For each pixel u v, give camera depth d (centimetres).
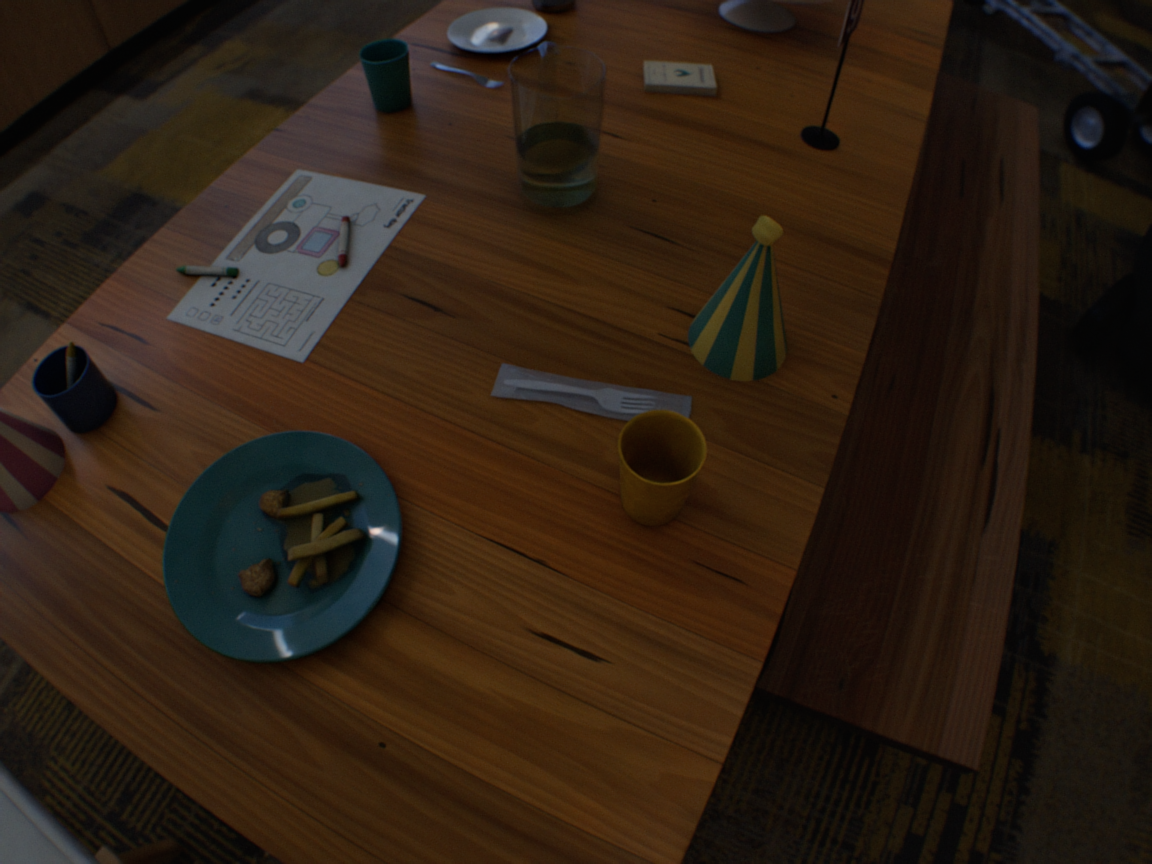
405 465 70.3
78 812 112.0
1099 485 154.1
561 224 89.5
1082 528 147.8
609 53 114.2
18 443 64.1
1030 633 134.6
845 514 100.1
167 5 260.7
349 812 52.5
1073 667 130.1
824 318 81.6
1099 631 134.1
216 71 251.9
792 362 77.9
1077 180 222.5
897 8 131.0
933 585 94.0
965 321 121.2
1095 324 163.2
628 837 52.0
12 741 118.0
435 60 112.9
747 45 117.5
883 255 87.9
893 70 115.4
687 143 99.8
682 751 55.8
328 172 95.9
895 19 127.8
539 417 73.5
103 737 120.3
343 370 76.6
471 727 56.7
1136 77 226.0
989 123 159.0
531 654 60.3
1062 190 218.3
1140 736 121.1
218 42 266.2
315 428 72.5
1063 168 225.9
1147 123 207.9
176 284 84.1
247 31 270.4
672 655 60.3
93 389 69.3
